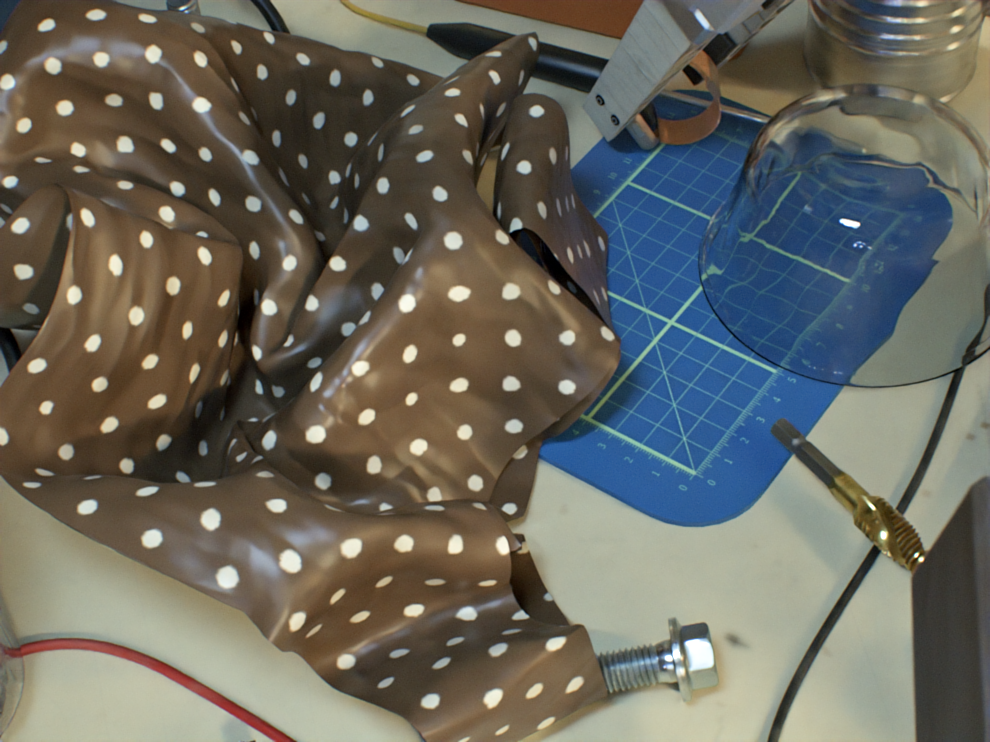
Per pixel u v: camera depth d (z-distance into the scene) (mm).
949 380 551
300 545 430
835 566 505
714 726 472
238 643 497
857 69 627
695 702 477
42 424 481
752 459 530
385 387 499
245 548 429
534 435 527
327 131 600
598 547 514
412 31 684
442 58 672
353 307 532
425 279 493
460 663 441
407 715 428
